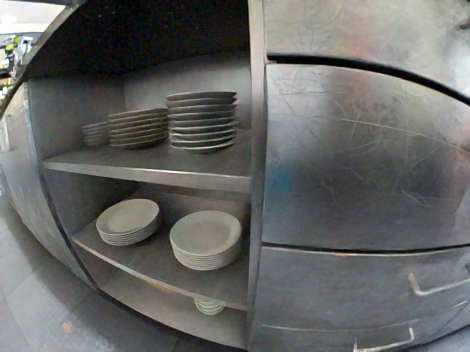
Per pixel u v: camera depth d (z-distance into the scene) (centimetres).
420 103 9.5
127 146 31.8
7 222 95.3
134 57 42.1
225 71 50.2
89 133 39.2
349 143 13.0
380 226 14.6
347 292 18.9
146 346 44.8
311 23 10.3
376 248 15.5
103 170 26.1
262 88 15.3
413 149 11.2
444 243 12.2
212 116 24.4
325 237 16.8
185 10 21.7
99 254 40.3
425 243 13.3
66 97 39.4
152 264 38.8
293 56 12.0
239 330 44.8
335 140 13.3
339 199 15.0
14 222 98.4
